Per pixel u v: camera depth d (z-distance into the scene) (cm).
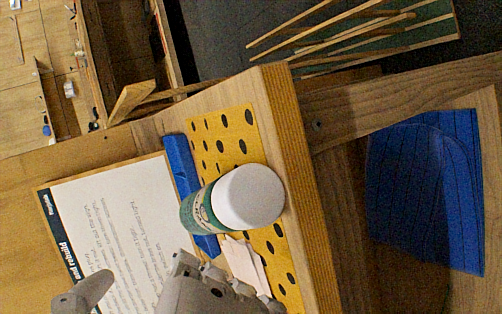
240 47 202.6
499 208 68.5
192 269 15.4
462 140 72.1
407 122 86.3
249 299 15.0
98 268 65.4
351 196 40.4
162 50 272.8
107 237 64.9
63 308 11.5
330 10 127.7
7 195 61.0
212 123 40.7
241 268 47.5
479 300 78.5
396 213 96.8
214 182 32.1
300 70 150.1
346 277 40.5
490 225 71.7
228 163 40.5
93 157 70.3
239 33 198.2
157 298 68.2
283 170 29.8
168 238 67.0
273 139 29.5
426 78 47.0
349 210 40.3
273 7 160.2
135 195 64.9
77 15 229.6
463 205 75.5
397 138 85.3
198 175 55.1
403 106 44.0
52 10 261.3
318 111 36.5
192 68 289.8
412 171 87.6
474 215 73.2
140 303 67.8
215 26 224.2
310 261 31.4
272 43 171.3
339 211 39.4
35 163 64.0
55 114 268.0
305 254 31.1
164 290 12.9
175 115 56.8
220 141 40.5
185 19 270.6
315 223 31.6
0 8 237.7
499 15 72.6
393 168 91.6
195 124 47.8
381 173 94.3
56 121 268.6
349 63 122.7
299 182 30.5
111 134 72.2
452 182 76.9
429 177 82.8
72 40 270.7
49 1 259.2
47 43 261.4
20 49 248.3
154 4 259.8
